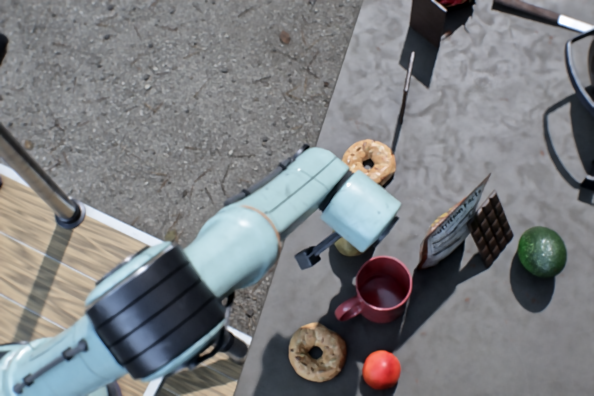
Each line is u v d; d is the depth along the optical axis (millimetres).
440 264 1292
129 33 2588
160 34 2579
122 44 2575
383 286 1282
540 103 1380
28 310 1282
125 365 710
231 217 792
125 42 2577
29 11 2642
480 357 1237
